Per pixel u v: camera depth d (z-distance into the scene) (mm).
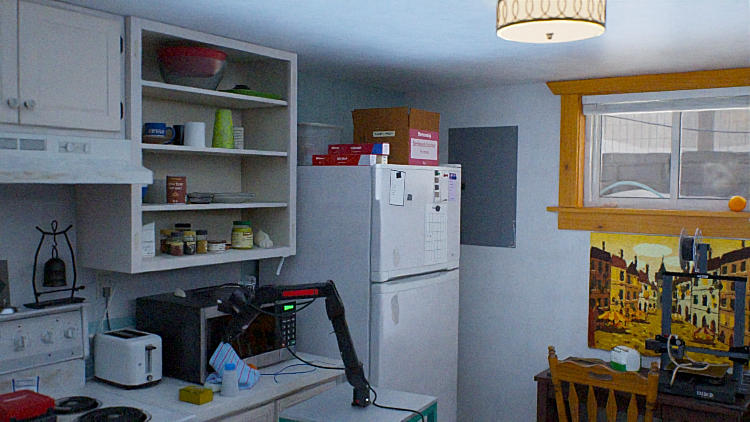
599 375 3399
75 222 2655
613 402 3137
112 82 2397
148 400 2454
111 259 2538
